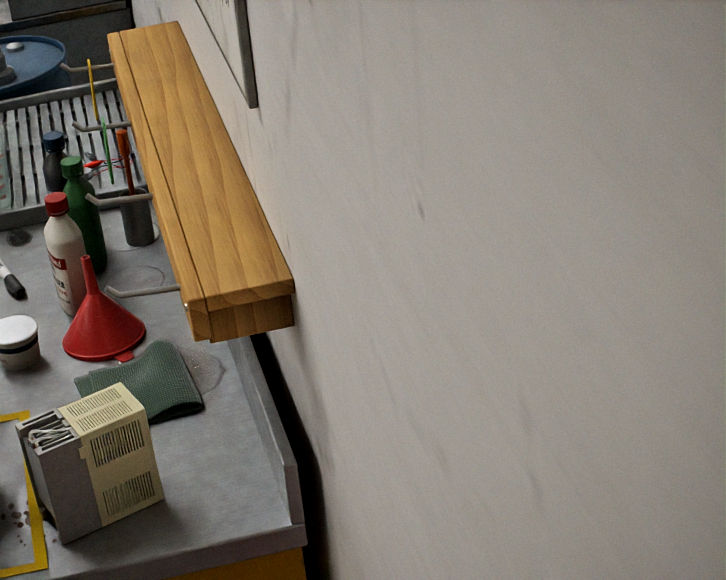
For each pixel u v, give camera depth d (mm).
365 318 1022
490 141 627
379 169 870
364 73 855
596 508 583
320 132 1047
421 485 945
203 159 1592
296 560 1521
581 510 605
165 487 1554
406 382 924
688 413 465
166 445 1621
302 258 1269
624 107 467
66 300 1867
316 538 1624
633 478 531
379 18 786
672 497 494
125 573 1453
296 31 1059
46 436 1444
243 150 1541
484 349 712
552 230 568
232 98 1544
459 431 803
